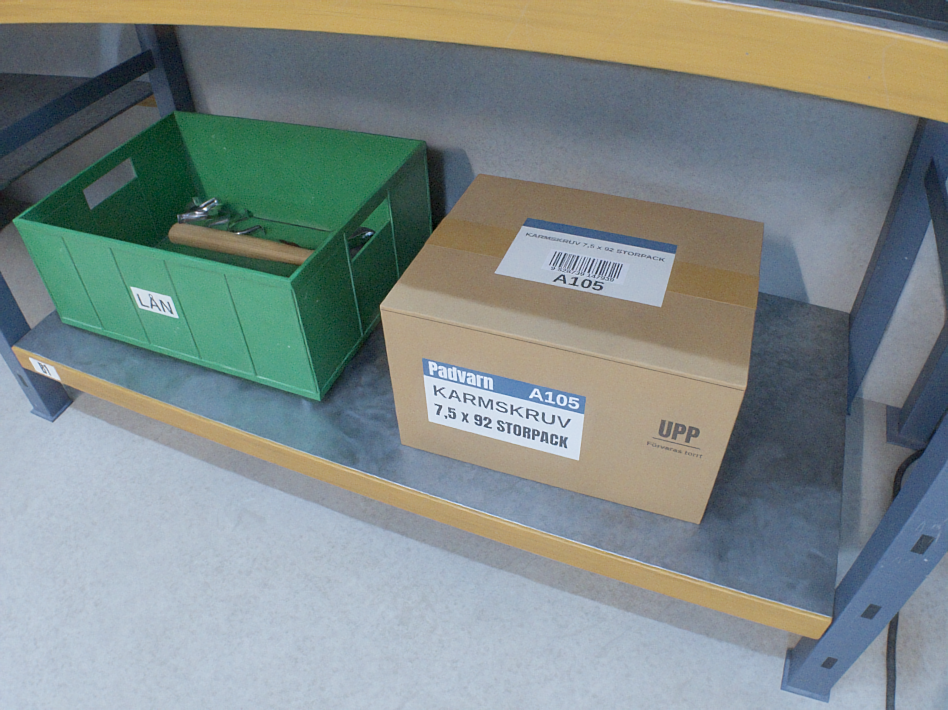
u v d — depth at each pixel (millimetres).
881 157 717
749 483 665
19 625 714
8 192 1431
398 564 773
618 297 591
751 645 684
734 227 666
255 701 660
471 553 780
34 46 1108
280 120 1015
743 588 584
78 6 440
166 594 747
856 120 704
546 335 559
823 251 817
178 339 783
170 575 765
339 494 845
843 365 778
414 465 697
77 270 773
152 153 937
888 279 761
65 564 774
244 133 932
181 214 971
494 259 637
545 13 333
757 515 637
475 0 342
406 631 714
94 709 648
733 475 673
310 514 824
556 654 690
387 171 887
